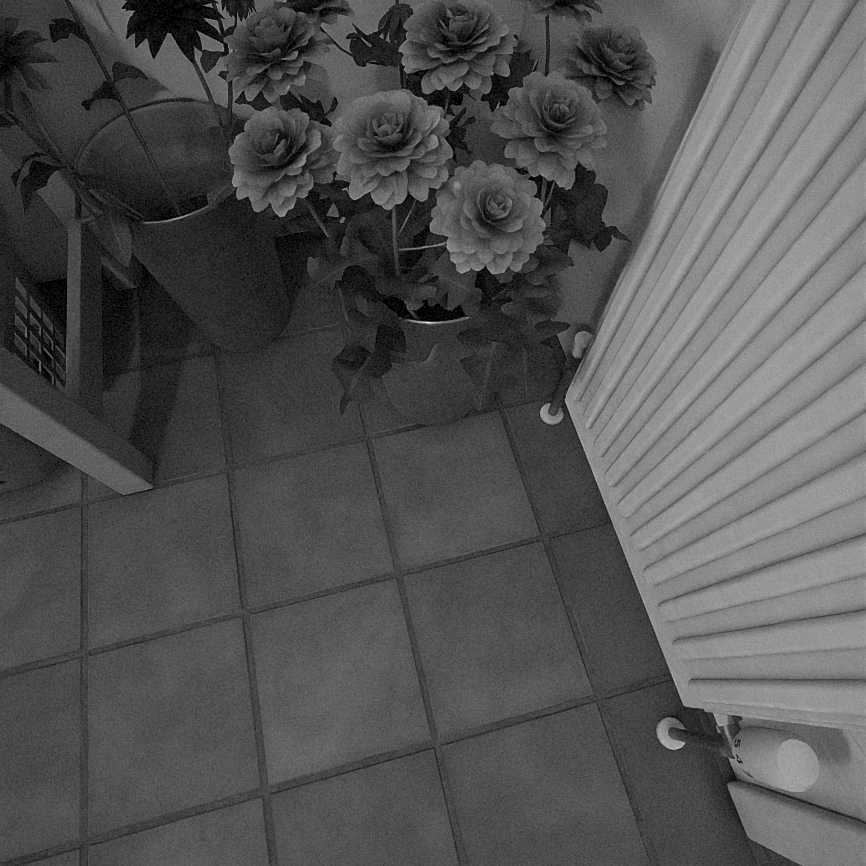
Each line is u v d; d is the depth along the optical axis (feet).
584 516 2.840
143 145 2.520
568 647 2.590
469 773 2.389
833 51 0.905
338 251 1.625
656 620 2.099
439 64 1.276
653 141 1.930
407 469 2.951
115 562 2.765
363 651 2.590
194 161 2.733
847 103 0.877
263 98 2.403
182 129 2.589
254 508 2.872
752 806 2.183
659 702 2.494
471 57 1.223
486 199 1.275
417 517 2.846
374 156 1.220
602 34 1.414
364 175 1.238
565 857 2.268
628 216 2.203
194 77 2.626
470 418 3.068
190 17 1.611
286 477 2.939
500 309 1.939
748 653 1.504
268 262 2.802
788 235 1.079
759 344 1.225
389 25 1.476
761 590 1.379
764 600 1.417
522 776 2.383
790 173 1.011
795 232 1.061
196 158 2.720
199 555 2.775
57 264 3.386
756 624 1.475
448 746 2.430
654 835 2.296
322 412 3.091
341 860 2.270
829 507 1.110
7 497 2.906
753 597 1.423
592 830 2.304
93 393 2.603
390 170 1.227
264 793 2.372
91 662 2.580
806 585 1.224
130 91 2.612
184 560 2.766
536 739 2.439
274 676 2.550
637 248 1.587
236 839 2.302
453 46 1.257
